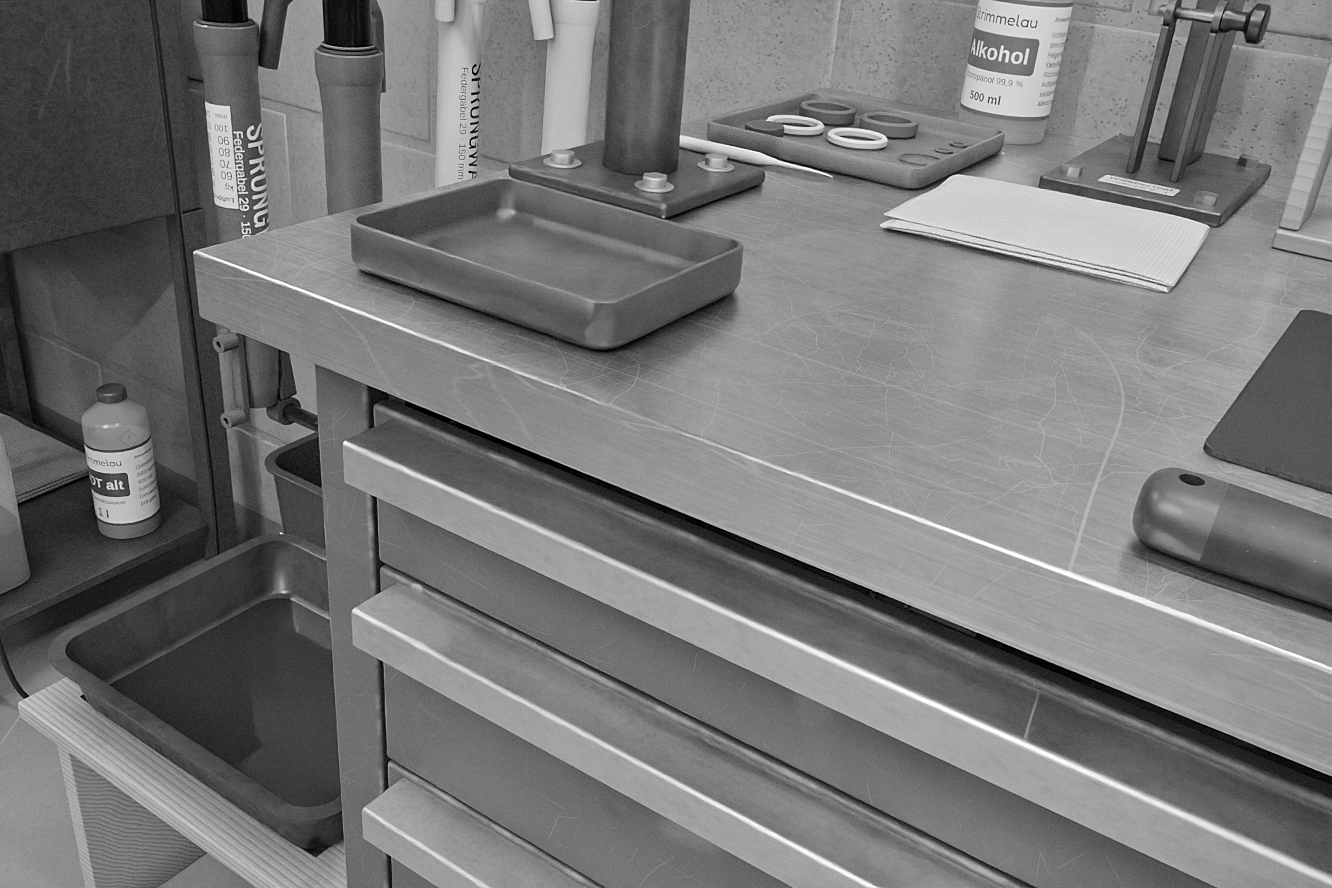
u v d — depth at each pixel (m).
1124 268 0.664
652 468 0.477
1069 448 0.474
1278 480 0.463
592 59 1.247
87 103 1.407
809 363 0.530
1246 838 0.402
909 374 0.527
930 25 1.041
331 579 0.707
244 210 1.023
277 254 0.601
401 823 0.702
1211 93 0.874
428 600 0.659
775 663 0.490
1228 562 0.386
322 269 0.587
